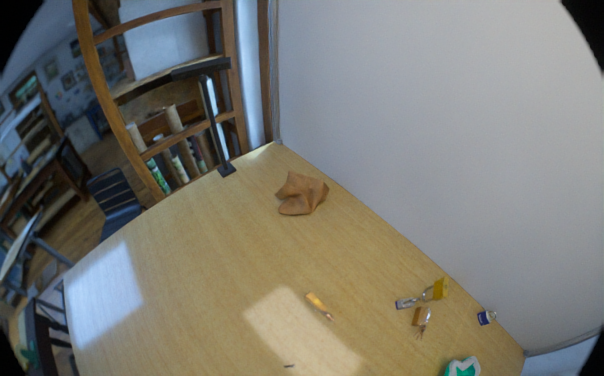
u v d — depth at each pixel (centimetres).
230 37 78.8
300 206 56.3
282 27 43.3
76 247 115.5
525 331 21.8
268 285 43.3
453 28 16.8
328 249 50.3
